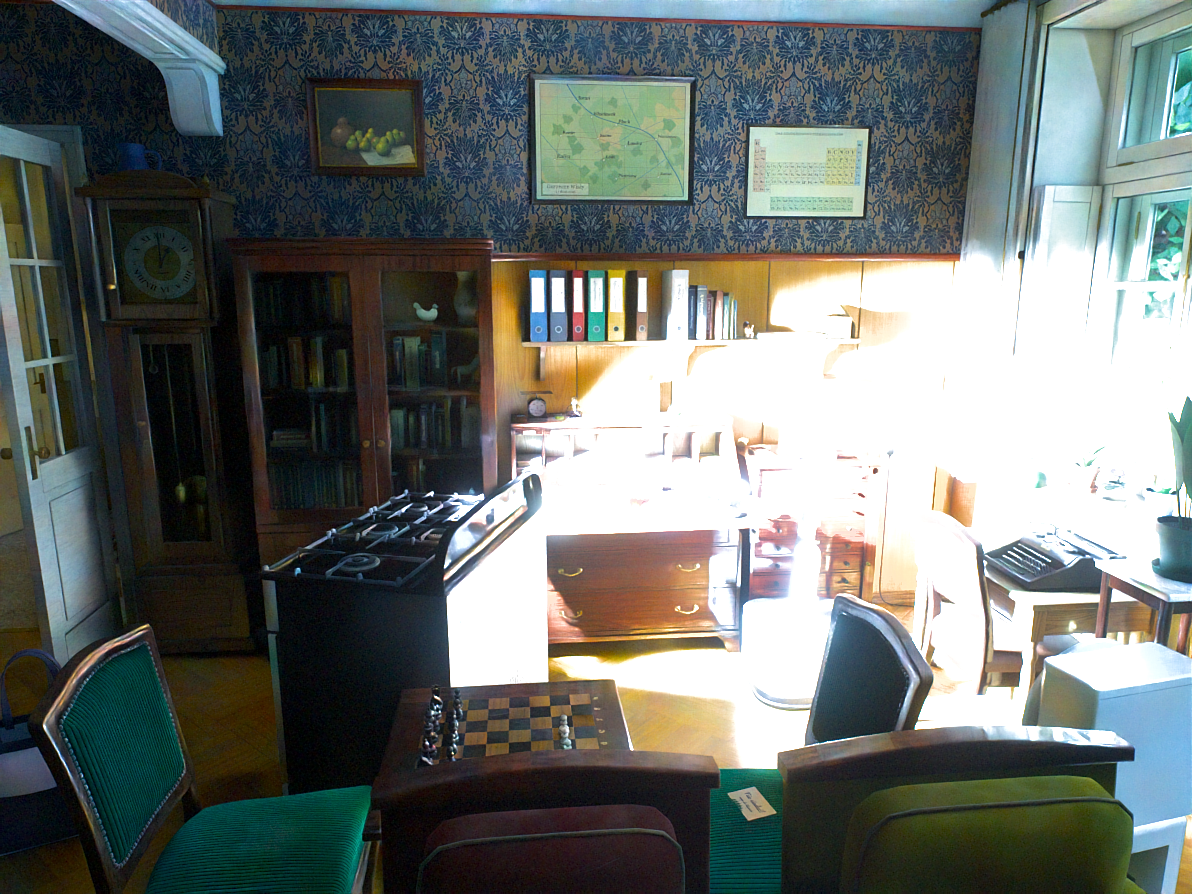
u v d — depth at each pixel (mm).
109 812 1572
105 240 3339
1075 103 3531
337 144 3643
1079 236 3607
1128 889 1453
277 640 2318
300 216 3694
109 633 3832
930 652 3112
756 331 3999
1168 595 2223
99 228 3379
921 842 1285
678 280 3647
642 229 3859
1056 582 2670
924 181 3947
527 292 3849
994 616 3035
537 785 1361
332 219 3710
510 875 1217
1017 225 3650
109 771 1586
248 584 2305
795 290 3976
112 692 1661
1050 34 3459
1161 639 2267
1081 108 3538
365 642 2246
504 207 3775
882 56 3806
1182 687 1904
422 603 2177
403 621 2203
